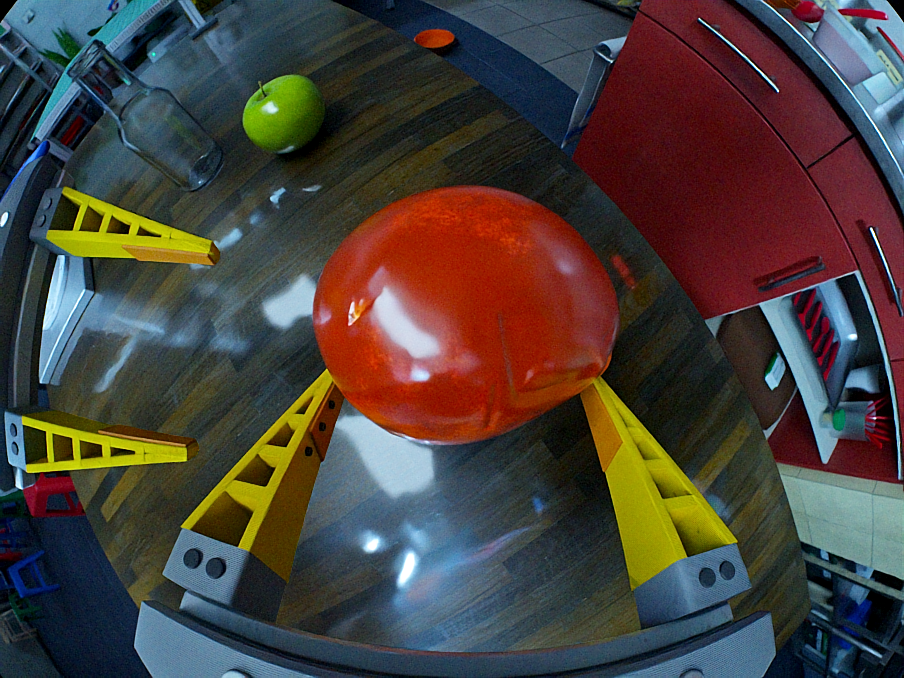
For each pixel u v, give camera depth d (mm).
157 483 217
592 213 235
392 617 203
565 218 234
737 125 318
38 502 493
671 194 559
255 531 52
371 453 218
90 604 814
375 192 241
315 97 205
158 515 214
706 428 213
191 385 227
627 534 69
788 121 228
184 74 284
